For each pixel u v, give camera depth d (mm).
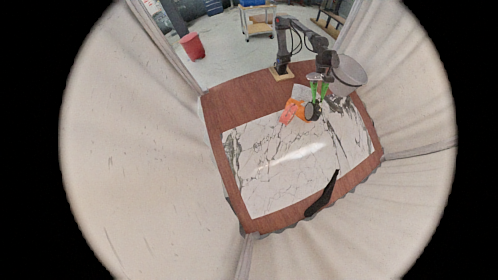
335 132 700
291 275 227
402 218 137
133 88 202
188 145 472
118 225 66
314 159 671
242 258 350
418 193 134
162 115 349
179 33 1394
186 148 456
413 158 306
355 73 630
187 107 584
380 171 572
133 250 61
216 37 2119
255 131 721
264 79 804
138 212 127
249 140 711
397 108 425
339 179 634
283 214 610
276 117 736
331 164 658
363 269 101
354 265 139
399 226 124
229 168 681
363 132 690
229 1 2437
